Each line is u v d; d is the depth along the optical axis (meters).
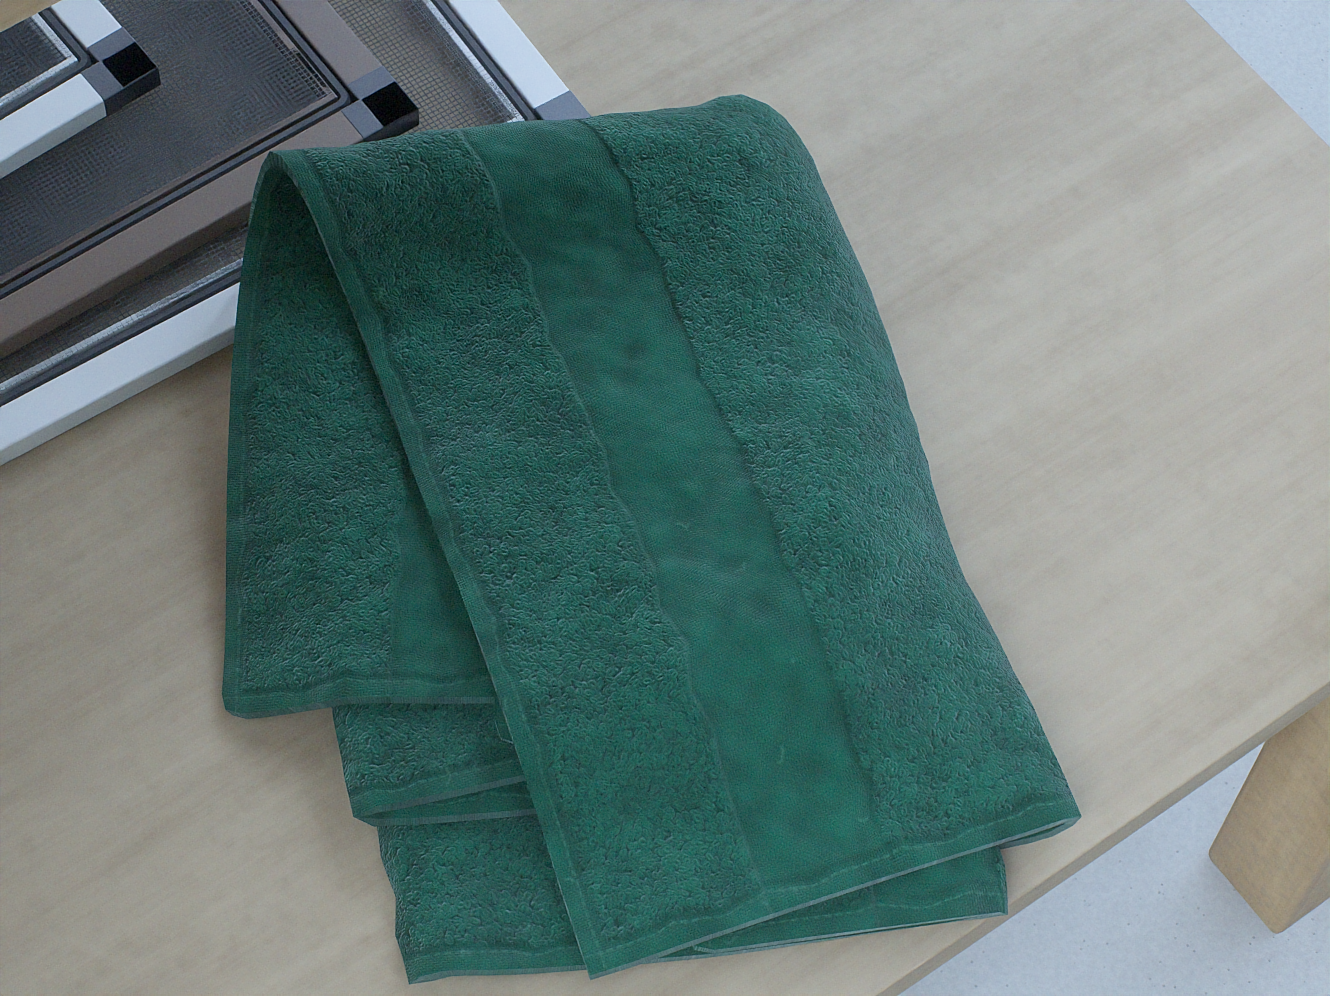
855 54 0.888
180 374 0.831
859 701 0.753
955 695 0.762
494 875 0.751
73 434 0.821
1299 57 1.184
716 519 0.772
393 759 0.757
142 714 0.781
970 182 0.866
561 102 0.868
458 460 0.788
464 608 0.774
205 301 0.833
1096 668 0.791
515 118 0.865
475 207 0.806
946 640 0.767
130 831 0.764
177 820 0.766
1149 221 0.860
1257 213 0.862
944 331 0.841
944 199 0.863
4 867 0.759
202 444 0.820
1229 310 0.846
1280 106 0.881
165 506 0.811
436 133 0.809
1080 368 0.836
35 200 0.839
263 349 0.804
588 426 0.788
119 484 0.814
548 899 0.748
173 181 0.843
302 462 0.794
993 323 0.843
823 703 0.752
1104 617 0.798
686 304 0.805
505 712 0.752
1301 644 0.795
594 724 0.751
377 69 0.863
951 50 0.889
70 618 0.794
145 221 0.836
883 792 0.752
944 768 0.755
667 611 0.760
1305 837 0.942
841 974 0.748
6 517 0.808
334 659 0.769
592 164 0.811
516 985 0.746
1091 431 0.826
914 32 0.892
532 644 0.760
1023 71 0.886
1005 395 0.831
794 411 0.787
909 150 0.871
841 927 0.744
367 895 0.757
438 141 0.806
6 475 0.815
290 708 0.769
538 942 0.743
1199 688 0.788
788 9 0.896
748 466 0.779
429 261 0.808
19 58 0.854
